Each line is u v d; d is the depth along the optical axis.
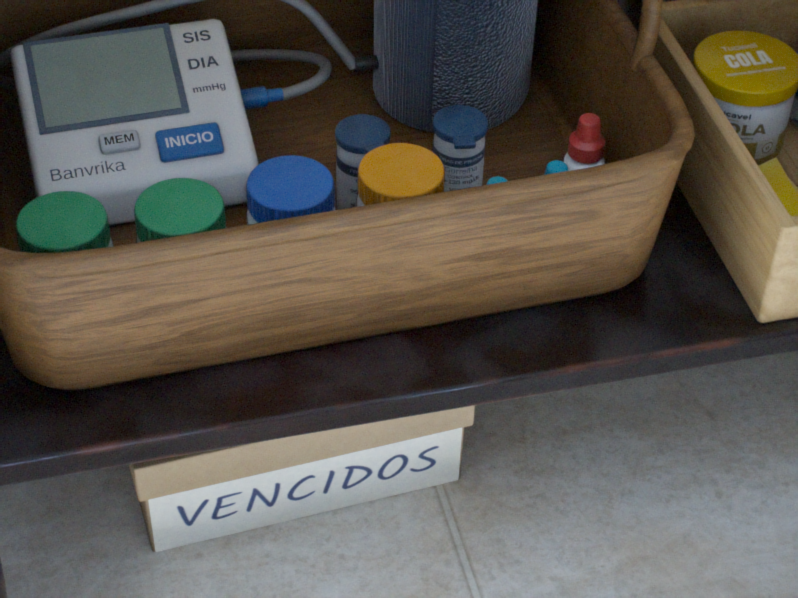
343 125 0.868
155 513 0.938
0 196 0.898
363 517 0.986
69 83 0.884
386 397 0.803
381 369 0.817
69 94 0.881
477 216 0.781
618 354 0.829
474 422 1.046
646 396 1.067
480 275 0.816
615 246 0.829
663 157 0.791
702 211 0.900
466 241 0.793
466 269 0.809
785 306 0.843
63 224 0.771
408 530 0.980
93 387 0.799
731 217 0.861
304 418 0.796
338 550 0.967
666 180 0.806
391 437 0.953
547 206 0.790
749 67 0.905
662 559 0.968
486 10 0.889
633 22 0.994
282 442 0.924
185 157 0.870
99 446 0.775
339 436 0.937
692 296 0.863
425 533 0.978
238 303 0.780
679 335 0.840
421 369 0.818
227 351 0.805
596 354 0.829
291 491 0.964
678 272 0.877
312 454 0.940
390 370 0.817
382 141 0.858
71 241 0.762
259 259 0.760
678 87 0.907
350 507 0.992
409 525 0.982
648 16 0.842
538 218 0.795
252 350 0.810
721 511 0.996
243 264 0.760
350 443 0.944
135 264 0.731
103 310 0.757
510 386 0.818
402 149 0.820
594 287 0.850
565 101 0.960
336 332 0.818
